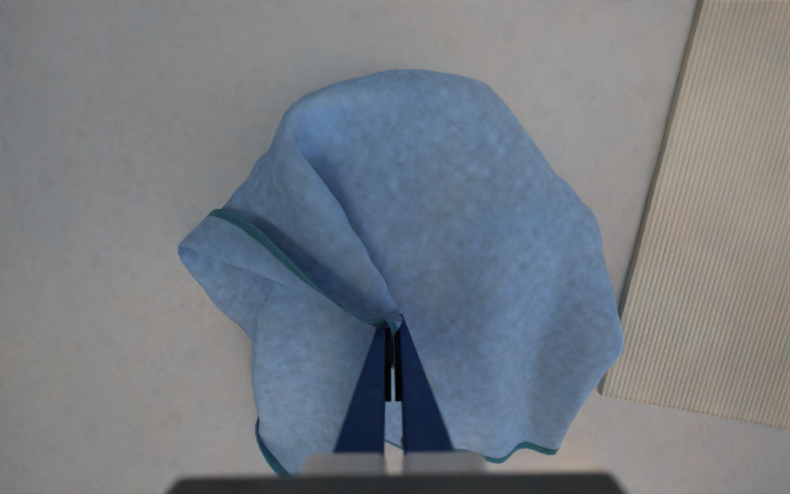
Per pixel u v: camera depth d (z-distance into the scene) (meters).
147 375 0.180
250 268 0.135
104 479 0.187
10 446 0.187
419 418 0.079
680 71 0.157
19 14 0.163
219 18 0.161
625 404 0.175
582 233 0.141
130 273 0.175
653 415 0.175
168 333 0.178
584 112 0.160
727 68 0.153
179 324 0.177
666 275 0.164
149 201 0.171
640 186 0.163
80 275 0.176
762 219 0.160
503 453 0.163
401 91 0.129
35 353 0.181
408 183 0.134
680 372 0.169
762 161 0.157
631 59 0.157
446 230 0.133
